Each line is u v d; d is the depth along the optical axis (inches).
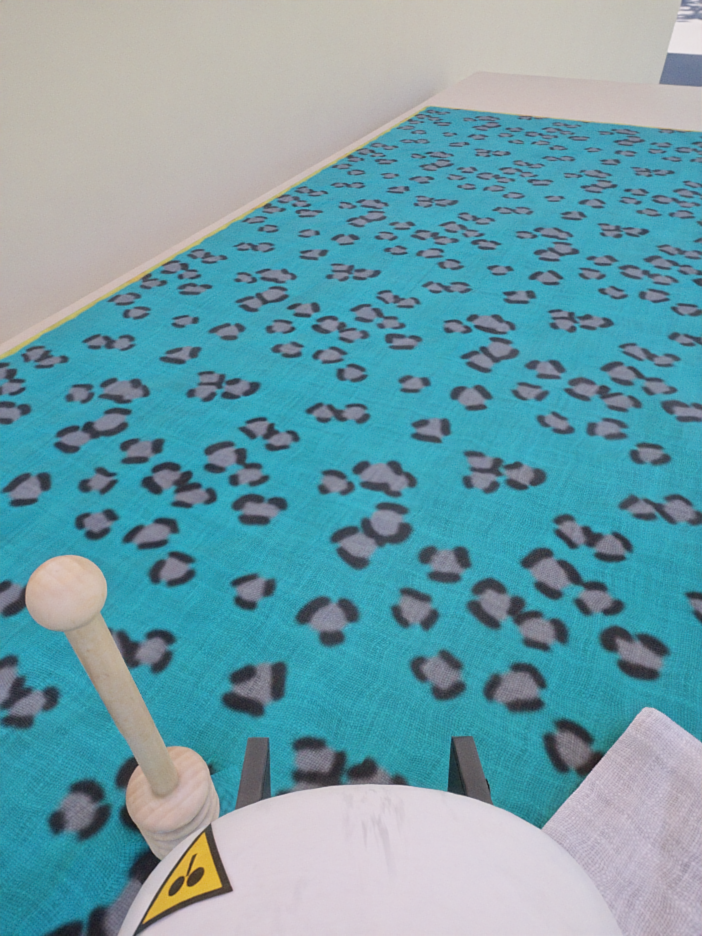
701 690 8.01
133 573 9.56
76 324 15.30
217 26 21.41
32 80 16.58
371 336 14.66
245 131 24.18
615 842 6.58
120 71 18.73
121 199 20.17
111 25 18.04
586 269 17.05
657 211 20.07
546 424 12.10
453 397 12.80
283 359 13.97
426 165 23.99
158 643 8.65
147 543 10.01
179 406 12.72
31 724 7.83
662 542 9.84
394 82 32.82
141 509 10.57
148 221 21.41
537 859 3.47
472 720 7.76
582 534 9.99
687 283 16.31
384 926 2.88
